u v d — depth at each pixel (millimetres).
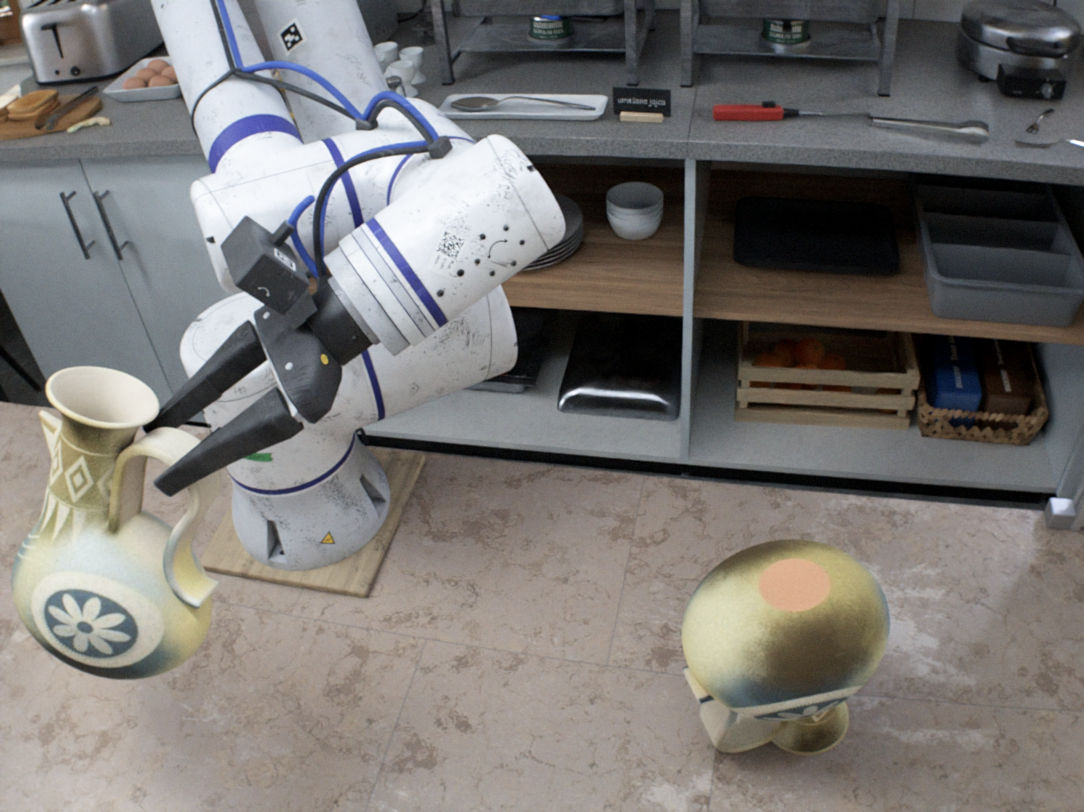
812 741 852
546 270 1945
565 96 1619
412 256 664
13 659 1000
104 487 697
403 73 1679
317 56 1009
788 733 859
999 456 1959
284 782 874
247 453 667
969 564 1007
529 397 2238
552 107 1610
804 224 1979
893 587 995
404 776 873
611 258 1961
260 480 1001
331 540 1058
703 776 850
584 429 2139
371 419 1021
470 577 1059
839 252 1888
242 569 1076
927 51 1738
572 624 999
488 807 843
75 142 1741
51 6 1928
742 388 2056
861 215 1990
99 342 2171
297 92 769
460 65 1822
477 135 1561
